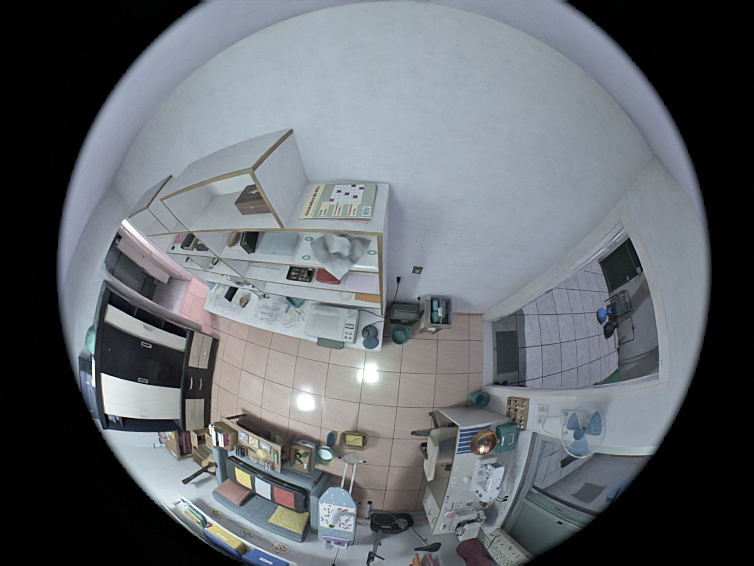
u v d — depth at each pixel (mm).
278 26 144
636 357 1052
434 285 1643
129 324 592
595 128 247
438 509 708
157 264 1923
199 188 682
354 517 589
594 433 234
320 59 298
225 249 971
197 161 538
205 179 408
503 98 347
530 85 264
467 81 335
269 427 1585
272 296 1697
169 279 2537
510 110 376
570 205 624
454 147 567
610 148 262
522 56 183
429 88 385
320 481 1108
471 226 932
